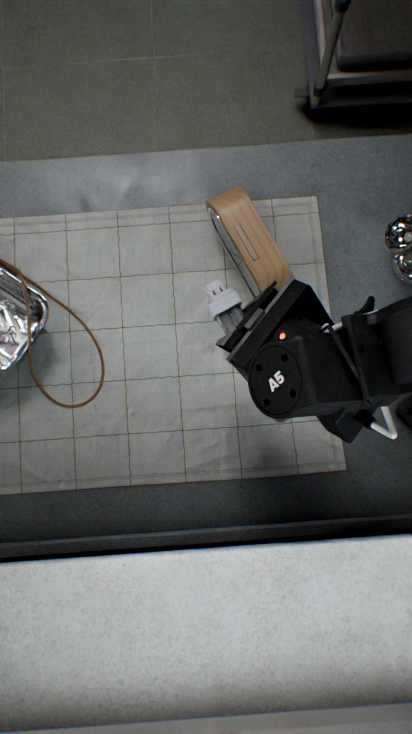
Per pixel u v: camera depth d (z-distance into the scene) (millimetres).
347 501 912
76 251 968
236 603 663
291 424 928
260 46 1964
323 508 911
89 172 988
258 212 976
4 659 656
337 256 966
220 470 918
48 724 646
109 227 973
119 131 1925
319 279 960
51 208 980
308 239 969
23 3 1991
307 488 915
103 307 955
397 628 658
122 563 669
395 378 572
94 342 944
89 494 915
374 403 579
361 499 912
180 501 913
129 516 910
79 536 907
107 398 935
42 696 650
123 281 961
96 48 1966
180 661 655
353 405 608
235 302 765
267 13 1981
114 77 1952
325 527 858
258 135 1921
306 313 710
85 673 653
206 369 940
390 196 980
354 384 581
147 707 648
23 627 660
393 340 565
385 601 662
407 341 555
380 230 972
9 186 986
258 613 661
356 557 669
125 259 966
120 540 857
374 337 590
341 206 978
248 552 670
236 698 649
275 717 240
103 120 1931
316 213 975
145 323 951
